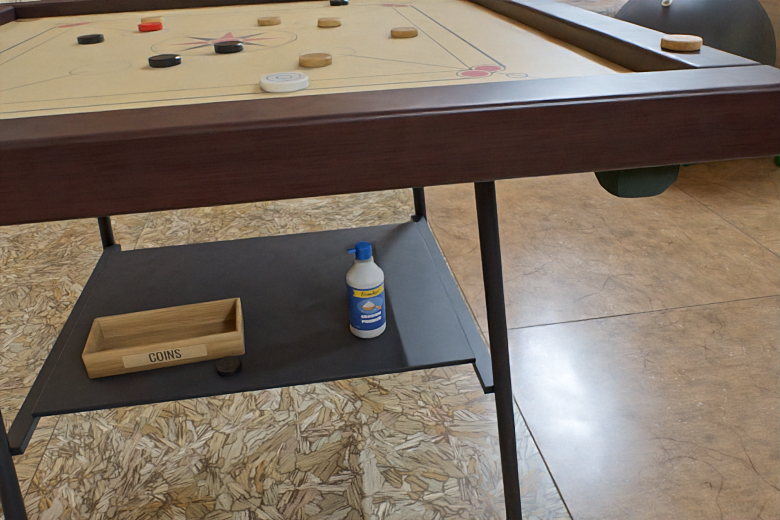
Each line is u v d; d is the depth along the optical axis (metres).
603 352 1.186
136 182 0.358
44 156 0.343
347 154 0.371
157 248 1.047
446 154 0.381
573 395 1.084
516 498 0.790
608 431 1.006
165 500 0.911
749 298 1.332
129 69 0.603
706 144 0.407
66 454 0.996
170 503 0.906
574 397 1.079
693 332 1.232
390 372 0.751
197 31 0.802
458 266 1.493
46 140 0.340
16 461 0.984
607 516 0.864
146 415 1.071
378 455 0.977
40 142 0.340
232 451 0.993
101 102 0.492
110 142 0.345
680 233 1.608
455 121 0.372
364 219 1.740
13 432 0.682
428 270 0.954
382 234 1.066
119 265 0.998
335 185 0.379
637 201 1.792
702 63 0.453
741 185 1.873
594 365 1.153
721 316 1.277
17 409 1.092
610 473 0.930
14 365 1.204
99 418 1.068
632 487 0.906
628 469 0.935
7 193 0.349
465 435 1.009
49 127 0.358
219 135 0.353
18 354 1.235
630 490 0.901
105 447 1.007
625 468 0.937
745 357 1.158
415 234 1.063
